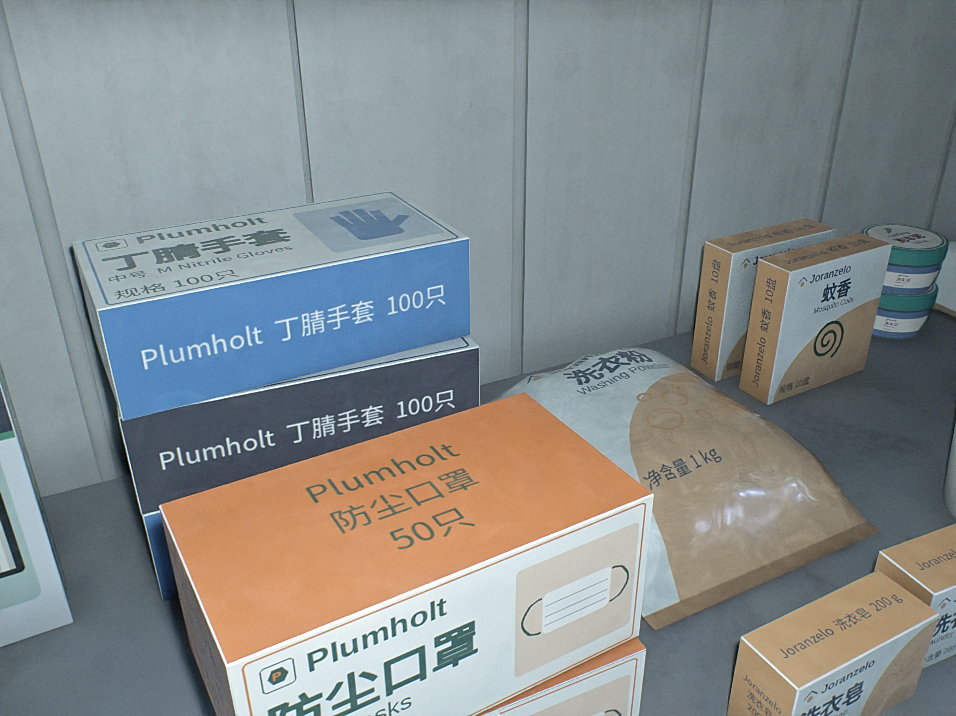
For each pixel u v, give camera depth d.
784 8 0.823
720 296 0.780
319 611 0.321
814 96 0.887
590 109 0.773
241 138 0.646
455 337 0.584
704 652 0.523
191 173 0.641
